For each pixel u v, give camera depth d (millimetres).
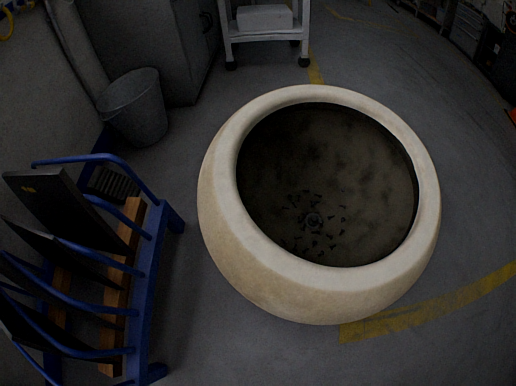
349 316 266
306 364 424
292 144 653
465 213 563
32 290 161
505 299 297
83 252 278
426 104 906
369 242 516
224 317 519
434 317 407
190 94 925
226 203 340
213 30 1104
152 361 444
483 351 229
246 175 610
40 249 341
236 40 968
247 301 539
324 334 465
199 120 928
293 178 674
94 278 377
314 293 260
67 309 220
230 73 1120
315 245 576
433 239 267
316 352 440
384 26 1645
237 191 359
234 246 309
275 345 465
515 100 904
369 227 545
